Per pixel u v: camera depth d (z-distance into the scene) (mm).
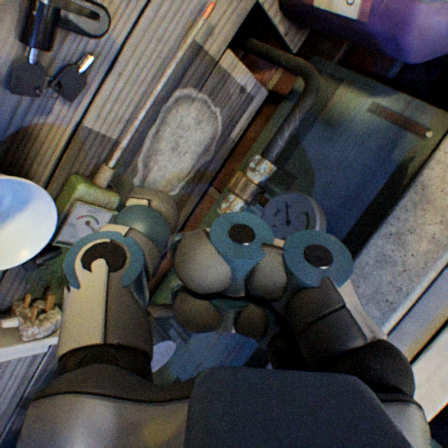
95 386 76
